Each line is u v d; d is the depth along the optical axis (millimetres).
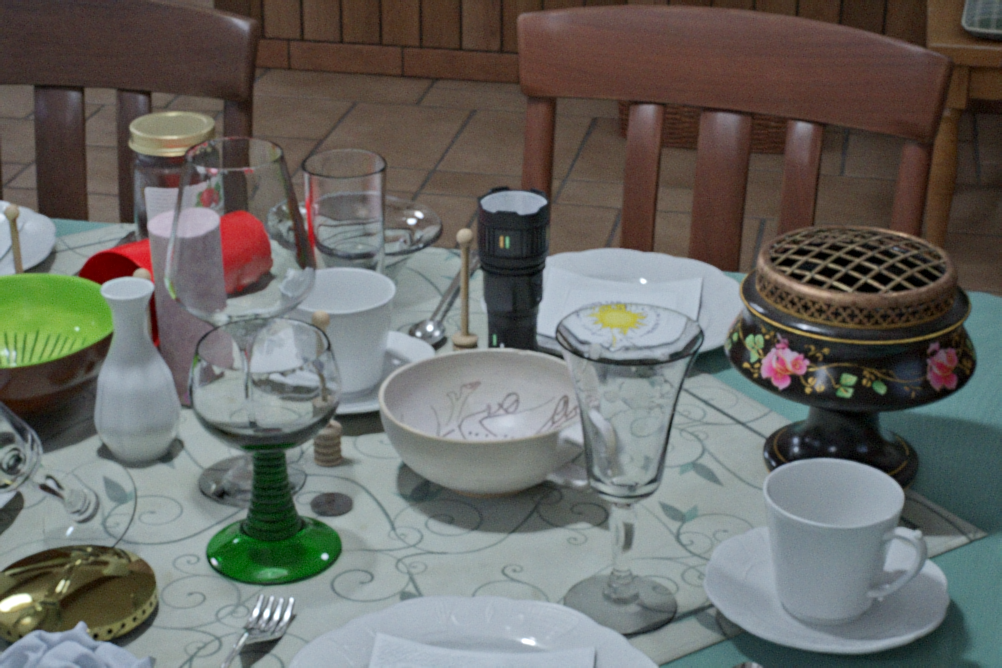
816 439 1270
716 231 1803
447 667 1068
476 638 1090
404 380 1294
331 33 4627
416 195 3906
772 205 3854
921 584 1133
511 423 1315
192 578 1168
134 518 1233
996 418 1366
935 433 1345
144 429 1283
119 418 1281
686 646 1103
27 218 1663
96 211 3814
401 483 1276
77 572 1133
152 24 1798
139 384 1276
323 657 1060
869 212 3819
